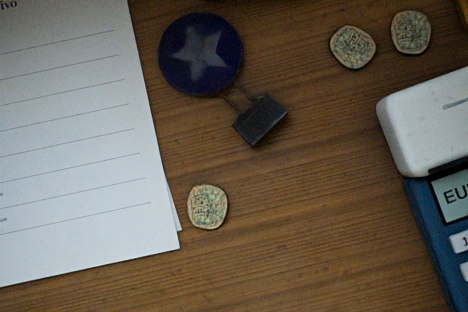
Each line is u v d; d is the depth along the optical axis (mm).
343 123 449
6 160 447
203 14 448
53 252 445
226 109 450
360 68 451
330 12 452
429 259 446
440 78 410
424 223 421
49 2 450
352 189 448
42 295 446
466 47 451
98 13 450
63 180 446
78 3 450
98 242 445
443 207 417
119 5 450
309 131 449
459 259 416
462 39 451
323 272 446
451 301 427
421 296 445
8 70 449
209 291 446
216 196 444
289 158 449
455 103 405
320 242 447
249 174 448
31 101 448
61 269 444
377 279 446
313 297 445
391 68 451
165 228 445
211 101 450
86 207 446
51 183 446
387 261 446
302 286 446
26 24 450
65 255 445
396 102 407
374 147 449
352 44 447
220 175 448
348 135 449
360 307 445
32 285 446
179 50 444
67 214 445
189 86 442
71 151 447
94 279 446
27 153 447
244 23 452
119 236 445
